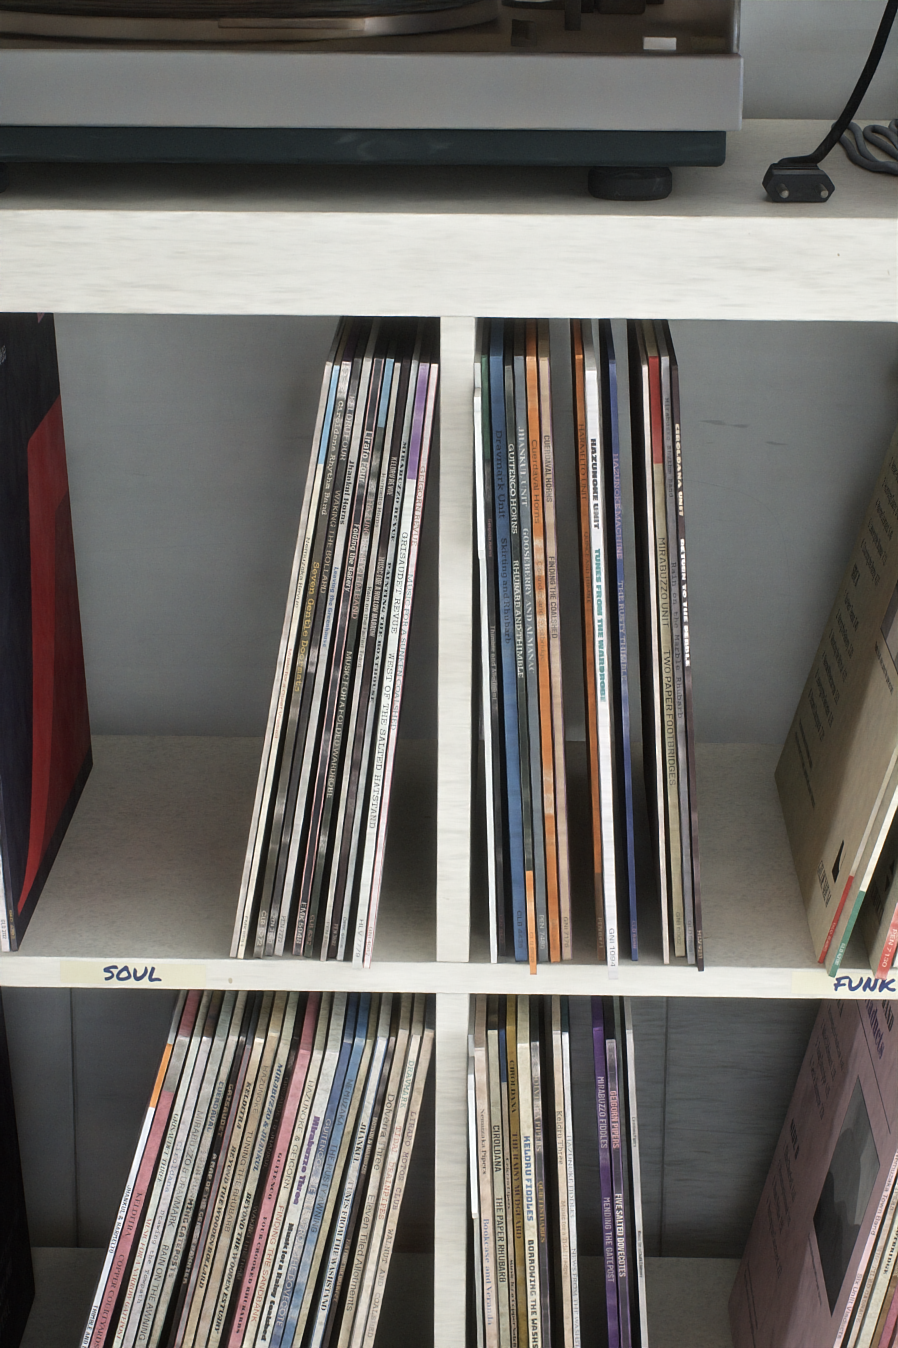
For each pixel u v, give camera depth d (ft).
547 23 5.737
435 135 5.292
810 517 7.064
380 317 5.713
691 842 5.552
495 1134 5.713
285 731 5.925
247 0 5.516
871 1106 5.996
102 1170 7.480
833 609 6.494
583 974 5.625
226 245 5.279
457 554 5.427
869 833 5.560
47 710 6.092
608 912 5.517
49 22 5.370
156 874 6.037
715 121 5.260
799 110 6.823
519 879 5.586
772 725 7.196
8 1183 6.721
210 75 5.243
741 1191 7.458
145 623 7.163
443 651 5.474
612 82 5.243
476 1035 5.644
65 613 6.364
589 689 5.502
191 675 7.194
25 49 5.260
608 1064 5.644
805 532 7.074
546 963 5.626
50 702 6.132
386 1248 5.803
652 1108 7.407
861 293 5.278
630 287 5.283
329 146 5.297
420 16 5.464
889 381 6.978
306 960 5.632
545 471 5.398
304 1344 6.077
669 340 5.521
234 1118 5.696
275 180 5.606
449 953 5.623
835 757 6.012
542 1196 5.687
